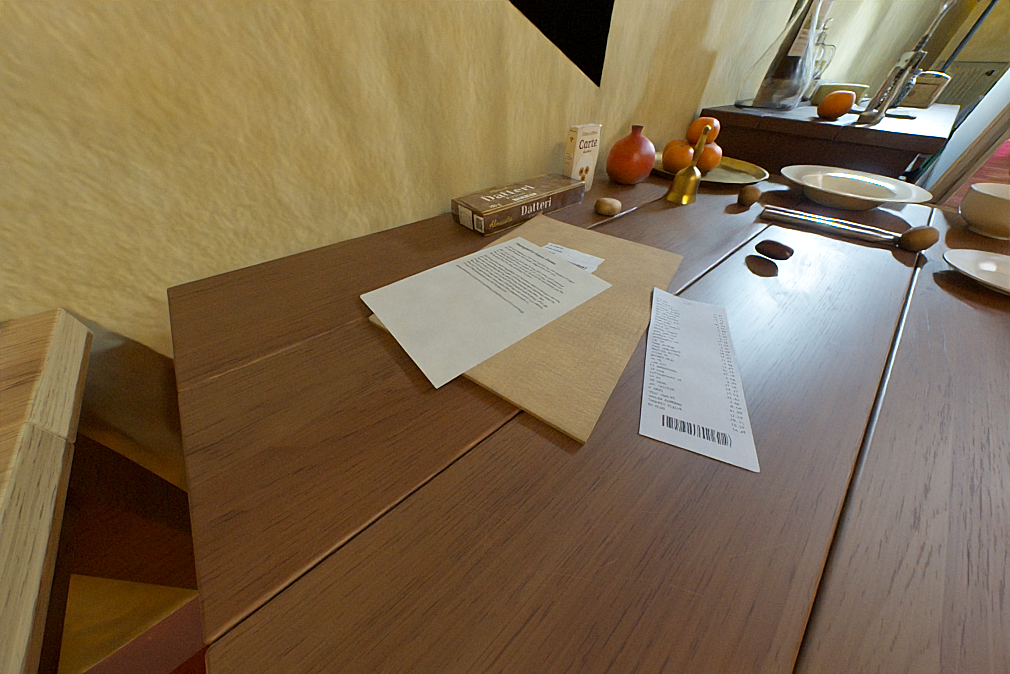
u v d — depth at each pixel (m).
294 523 0.152
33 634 0.139
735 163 0.685
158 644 0.557
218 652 0.119
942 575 0.144
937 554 0.150
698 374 0.231
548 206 0.447
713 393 0.218
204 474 0.168
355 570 0.139
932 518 0.162
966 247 0.415
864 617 0.132
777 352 0.252
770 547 0.150
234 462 0.173
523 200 0.409
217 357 0.231
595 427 0.196
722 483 0.172
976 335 0.276
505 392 0.210
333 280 0.312
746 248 0.393
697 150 0.475
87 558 0.288
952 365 0.247
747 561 0.146
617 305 0.288
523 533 0.151
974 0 3.419
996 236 0.440
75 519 0.253
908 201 0.444
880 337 0.270
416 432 0.190
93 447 0.290
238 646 0.120
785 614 0.132
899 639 0.127
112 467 0.297
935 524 0.160
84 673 0.487
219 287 0.297
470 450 0.186
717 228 0.438
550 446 0.186
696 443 0.189
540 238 0.389
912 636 0.128
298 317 0.268
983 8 3.719
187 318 0.262
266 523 0.151
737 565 0.144
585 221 0.443
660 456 0.183
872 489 0.172
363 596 0.132
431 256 0.354
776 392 0.221
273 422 0.192
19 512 0.159
